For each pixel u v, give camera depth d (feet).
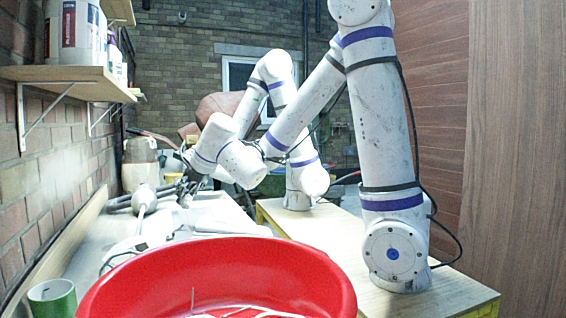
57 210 2.620
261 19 14.292
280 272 1.929
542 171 3.339
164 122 13.033
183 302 1.850
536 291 3.391
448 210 5.395
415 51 5.900
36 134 2.205
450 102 5.242
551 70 3.159
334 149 16.878
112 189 5.817
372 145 2.340
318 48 15.739
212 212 4.018
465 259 4.380
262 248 1.980
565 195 3.101
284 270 1.915
